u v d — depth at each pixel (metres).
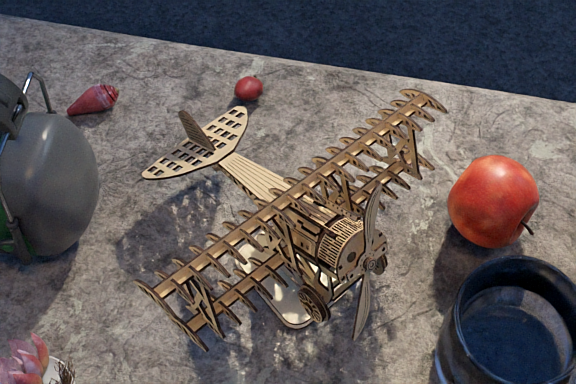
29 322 0.667
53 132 0.653
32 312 0.672
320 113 0.825
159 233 0.726
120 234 0.721
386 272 0.731
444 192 0.787
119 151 0.770
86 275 0.695
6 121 0.601
